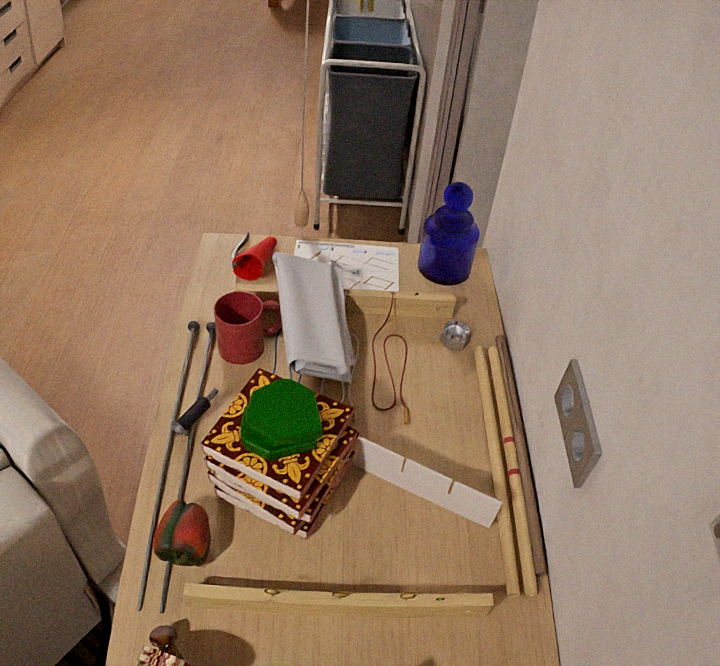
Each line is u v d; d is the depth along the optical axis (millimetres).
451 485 976
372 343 1163
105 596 1522
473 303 1257
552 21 956
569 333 881
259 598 789
